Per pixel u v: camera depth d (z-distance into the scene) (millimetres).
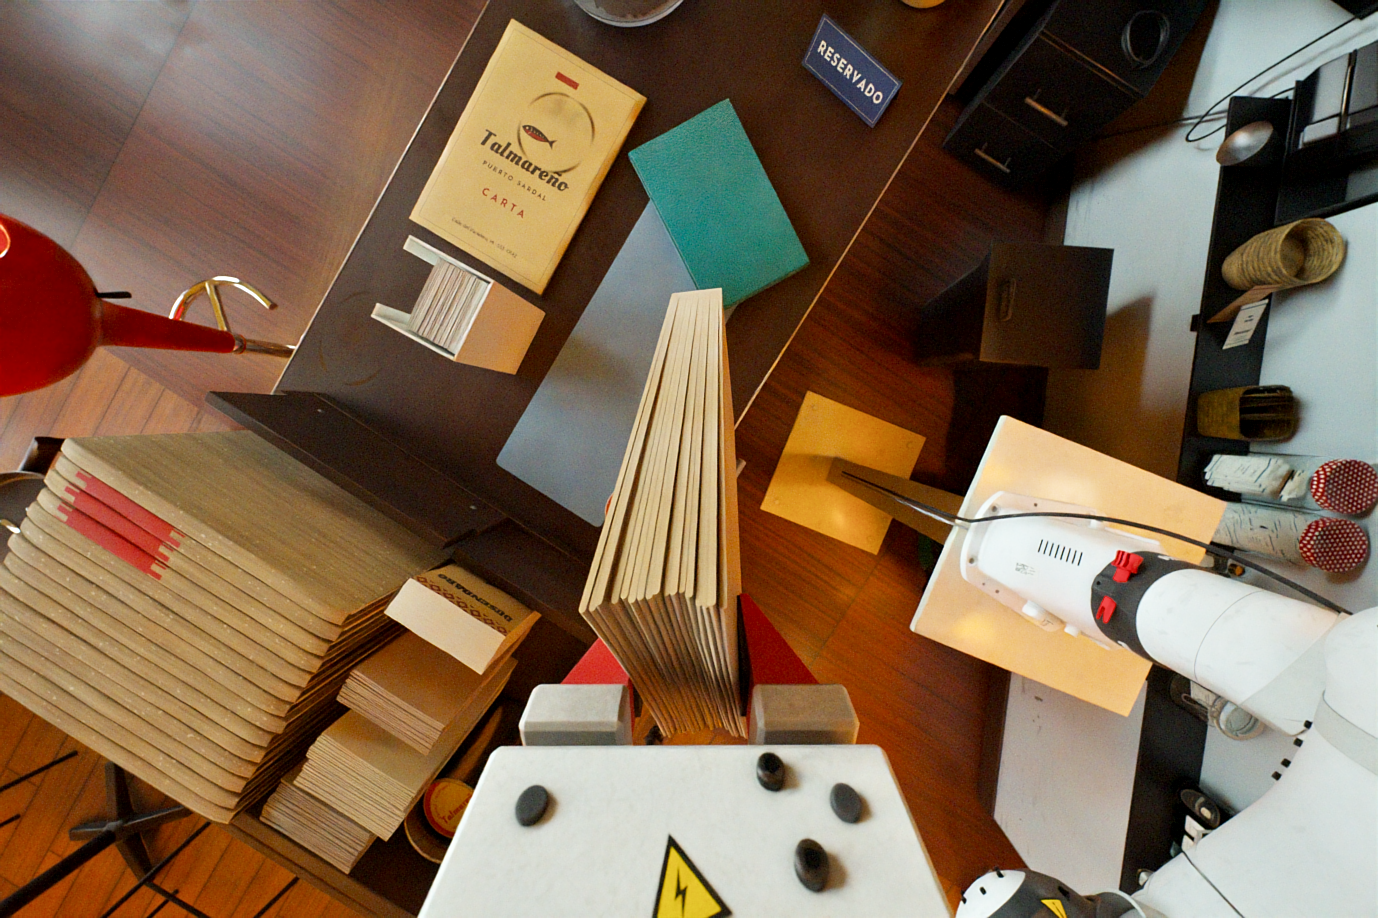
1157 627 400
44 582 348
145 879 1427
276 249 1529
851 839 73
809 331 1498
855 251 1480
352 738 369
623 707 99
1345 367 747
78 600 347
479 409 560
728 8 527
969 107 1331
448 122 542
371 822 362
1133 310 1137
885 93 496
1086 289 1057
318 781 361
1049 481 553
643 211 540
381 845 426
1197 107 1020
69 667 351
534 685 557
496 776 81
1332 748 258
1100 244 1253
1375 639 244
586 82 530
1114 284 1198
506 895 65
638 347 549
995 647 566
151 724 353
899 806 77
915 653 1548
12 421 1586
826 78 522
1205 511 551
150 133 1518
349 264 554
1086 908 268
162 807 1651
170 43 1500
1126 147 1195
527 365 556
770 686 104
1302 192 831
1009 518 532
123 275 1547
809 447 1507
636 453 123
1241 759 844
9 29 1511
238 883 1660
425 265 552
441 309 431
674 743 1588
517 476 561
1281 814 268
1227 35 969
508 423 560
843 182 534
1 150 1534
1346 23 755
